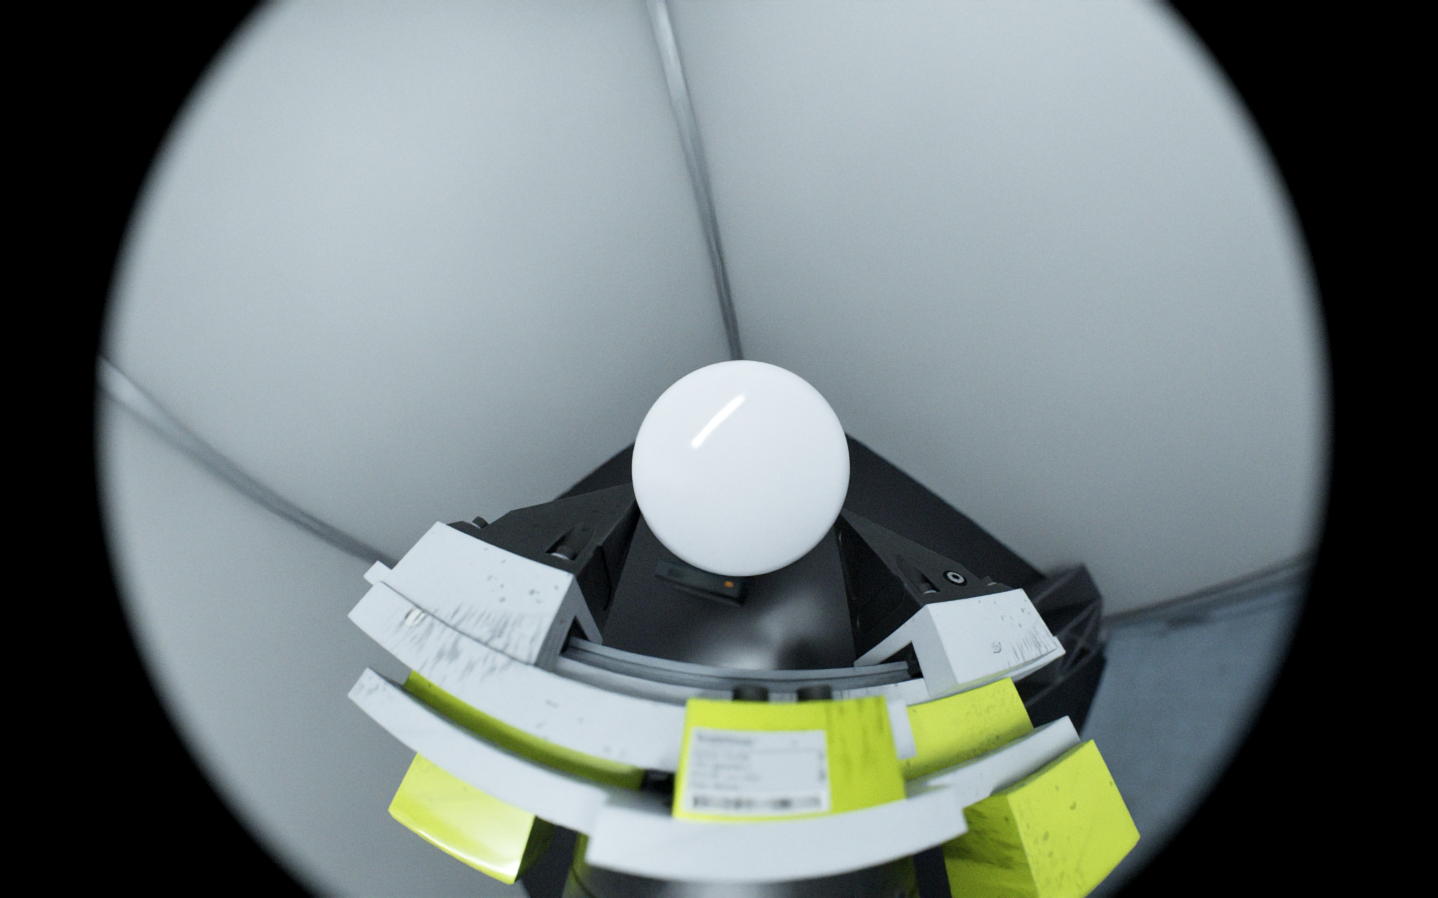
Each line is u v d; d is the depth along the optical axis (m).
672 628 0.371
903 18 0.082
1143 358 0.092
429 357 0.297
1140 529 0.118
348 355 0.208
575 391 0.496
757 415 0.084
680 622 0.376
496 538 0.055
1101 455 0.152
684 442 0.085
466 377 0.351
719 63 0.219
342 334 0.193
